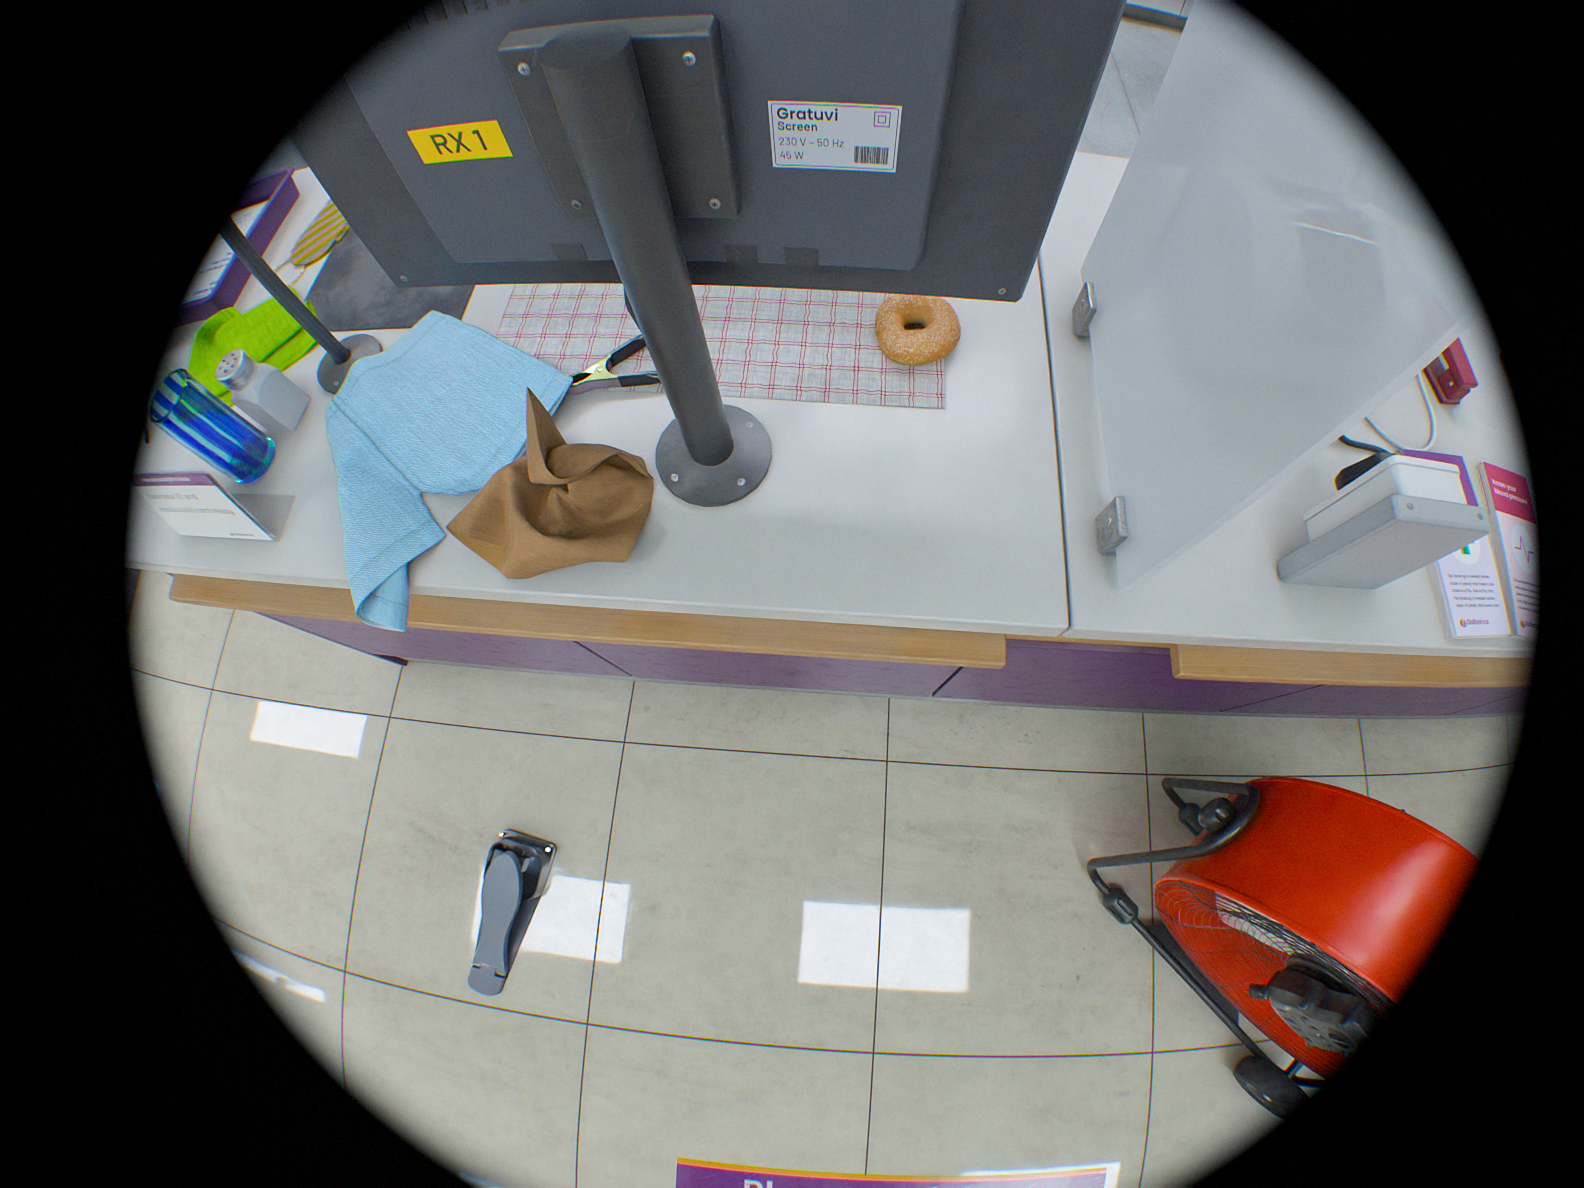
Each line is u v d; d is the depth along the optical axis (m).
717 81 0.273
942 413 0.594
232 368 0.505
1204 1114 1.101
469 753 1.363
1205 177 0.384
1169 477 0.438
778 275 0.434
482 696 1.408
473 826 1.309
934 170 0.335
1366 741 1.373
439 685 1.416
